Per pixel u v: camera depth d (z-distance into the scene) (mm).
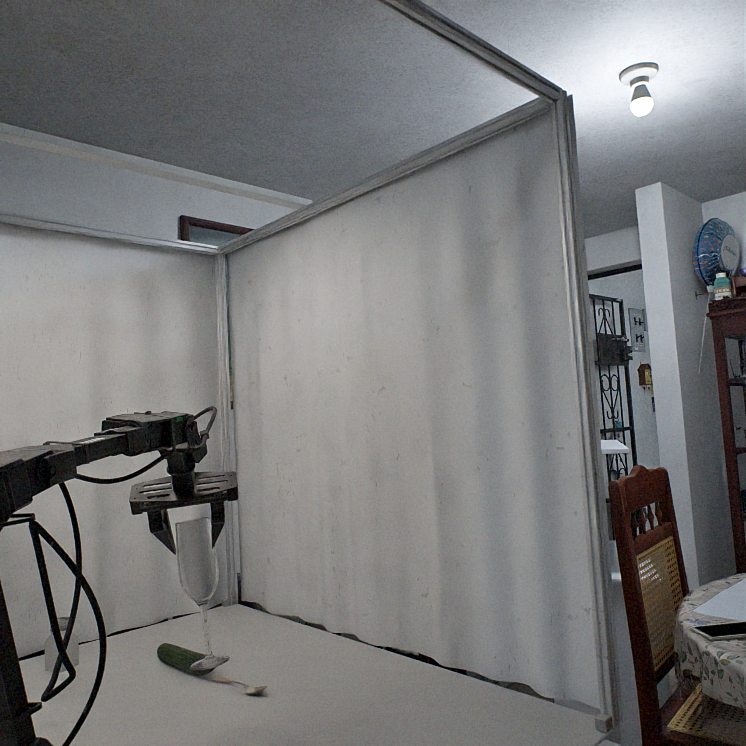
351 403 1377
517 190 1089
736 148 2530
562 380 1032
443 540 1191
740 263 3071
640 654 1631
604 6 1587
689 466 2769
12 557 1368
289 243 1565
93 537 1473
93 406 1505
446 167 1201
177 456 889
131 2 1472
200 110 1986
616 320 4747
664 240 2842
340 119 2098
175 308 1674
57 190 2097
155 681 1186
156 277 1654
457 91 1961
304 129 2154
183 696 1112
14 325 1416
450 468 1190
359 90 1921
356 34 1643
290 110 2019
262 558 1648
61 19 1517
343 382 1413
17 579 1372
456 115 2117
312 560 1489
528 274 1074
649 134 2352
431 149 1183
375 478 1325
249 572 1699
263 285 1641
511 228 1094
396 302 1303
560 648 1024
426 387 1228
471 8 1565
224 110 1995
